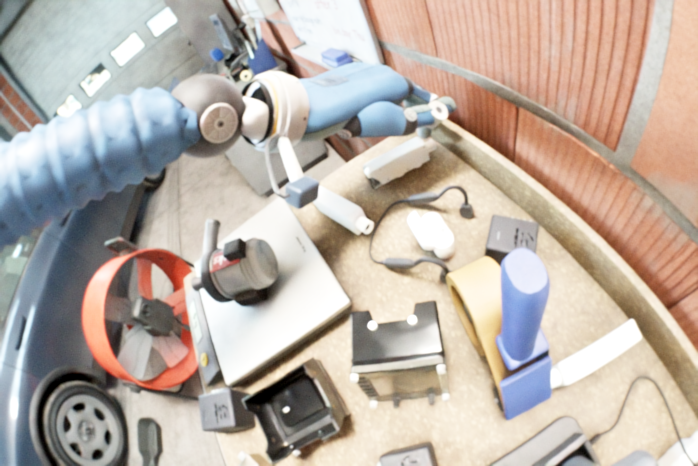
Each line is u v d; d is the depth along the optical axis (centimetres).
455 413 29.3
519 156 39.5
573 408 24.1
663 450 14.9
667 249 20.0
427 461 23.4
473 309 26.0
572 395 25.0
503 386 21.5
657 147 16.6
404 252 43.0
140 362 103.9
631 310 24.9
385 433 30.5
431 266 40.4
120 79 339.1
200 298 46.9
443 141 50.3
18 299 92.0
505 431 26.0
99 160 15.9
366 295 41.4
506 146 41.3
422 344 27.4
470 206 40.0
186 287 54.8
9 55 176.0
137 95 17.3
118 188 18.8
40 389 82.9
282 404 33.1
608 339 22.9
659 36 10.1
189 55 380.0
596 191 28.1
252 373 38.0
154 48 339.1
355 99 30.2
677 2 6.4
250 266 35.7
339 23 59.2
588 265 30.6
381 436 30.5
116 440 118.7
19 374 74.3
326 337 39.9
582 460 16.5
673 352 18.5
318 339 40.1
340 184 55.0
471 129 47.4
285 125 26.9
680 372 17.4
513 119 35.9
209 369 39.6
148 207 267.8
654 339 21.7
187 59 382.9
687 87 10.2
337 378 36.2
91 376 128.9
